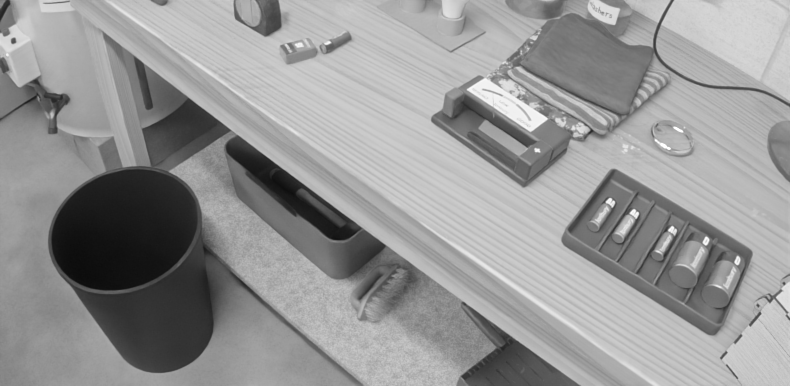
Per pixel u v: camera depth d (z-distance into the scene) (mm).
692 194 787
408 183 761
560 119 832
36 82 1622
